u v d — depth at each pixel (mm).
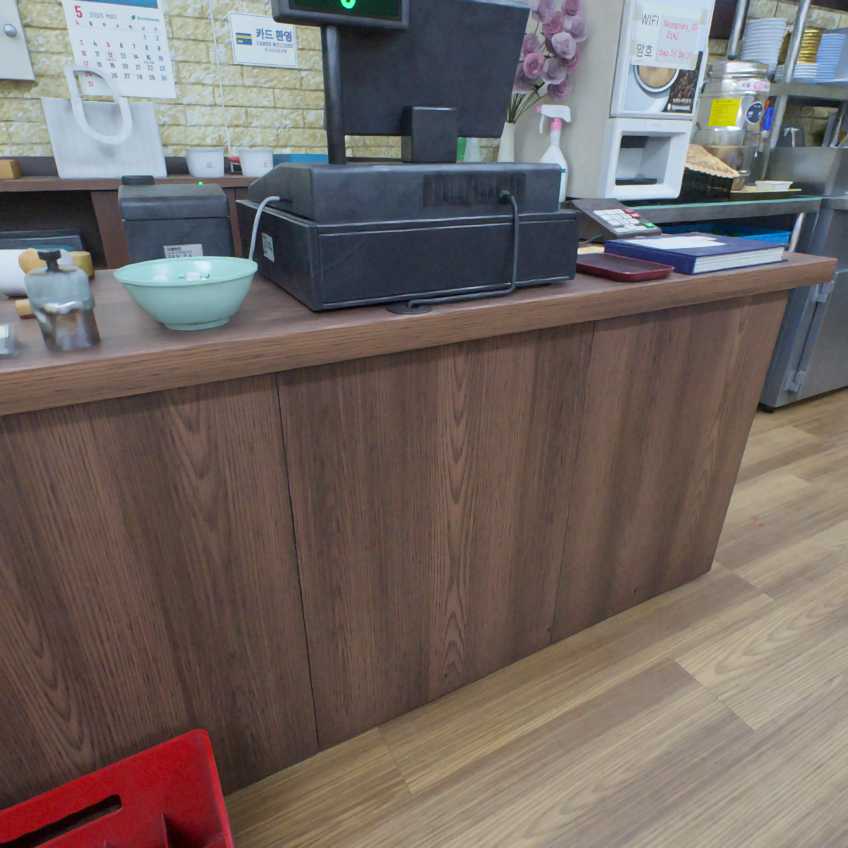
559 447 943
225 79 2098
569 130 1575
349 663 907
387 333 684
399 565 875
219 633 765
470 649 1043
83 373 546
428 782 923
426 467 824
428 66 716
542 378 864
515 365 828
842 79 2268
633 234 1210
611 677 1109
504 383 832
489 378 815
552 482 969
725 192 1740
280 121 2237
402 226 693
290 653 839
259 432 679
